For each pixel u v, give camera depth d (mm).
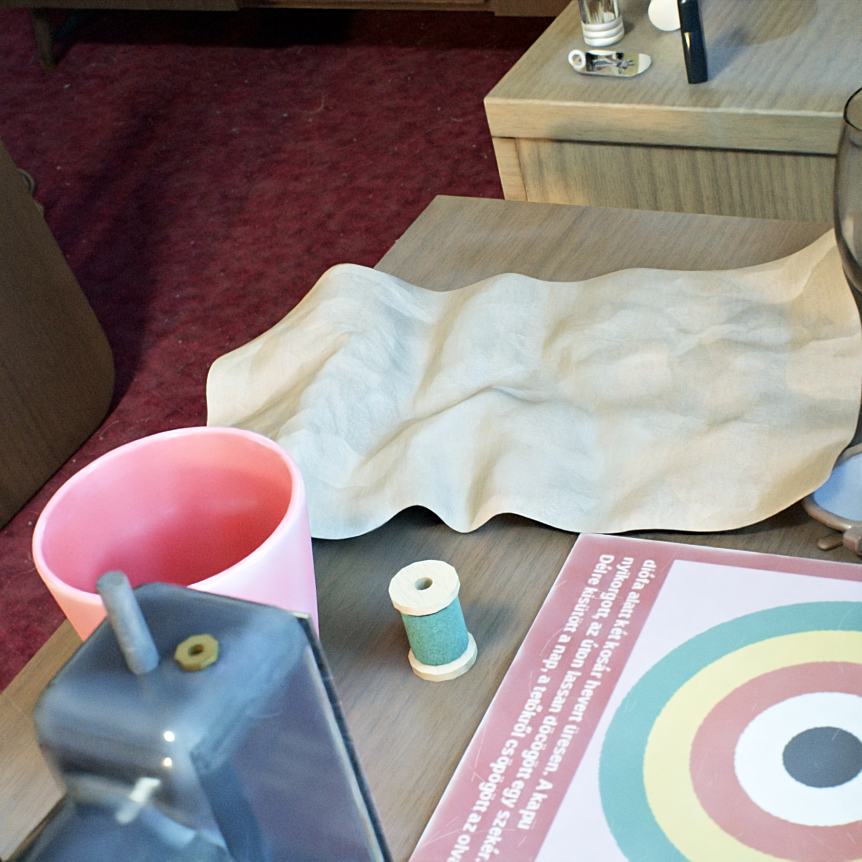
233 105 3081
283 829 424
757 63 1130
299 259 2620
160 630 424
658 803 663
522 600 770
